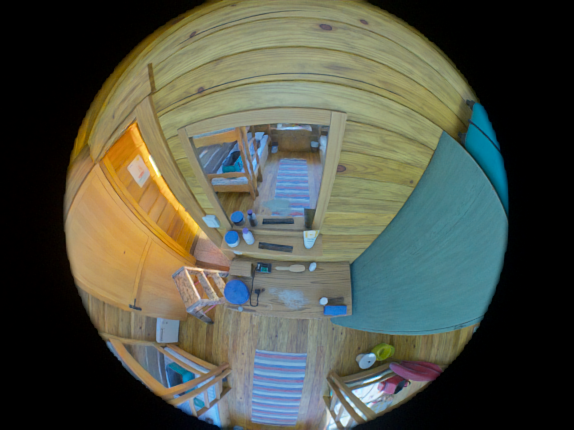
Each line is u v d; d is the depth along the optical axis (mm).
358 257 1006
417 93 164
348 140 349
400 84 170
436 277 253
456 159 177
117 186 572
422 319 237
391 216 599
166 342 759
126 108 155
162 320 890
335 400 390
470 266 108
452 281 169
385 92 208
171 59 115
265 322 1427
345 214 614
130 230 727
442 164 251
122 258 580
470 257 118
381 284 620
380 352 935
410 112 222
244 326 1378
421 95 161
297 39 140
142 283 764
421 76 111
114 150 469
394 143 319
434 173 301
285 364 1041
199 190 549
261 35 129
